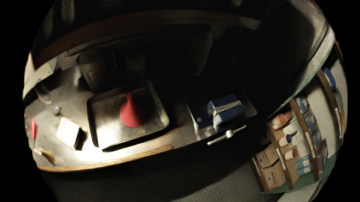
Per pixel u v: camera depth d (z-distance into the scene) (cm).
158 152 42.3
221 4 50.6
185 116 53.9
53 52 20.0
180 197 106.6
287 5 71.9
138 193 100.8
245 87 170.2
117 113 48.7
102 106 48.6
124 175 107.6
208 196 110.6
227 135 46.8
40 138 29.5
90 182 91.2
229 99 46.3
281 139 95.4
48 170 22.4
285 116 100.1
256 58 139.7
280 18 88.7
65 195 62.8
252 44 117.2
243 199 110.5
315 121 70.0
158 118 51.2
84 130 41.6
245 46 116.6
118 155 40.8
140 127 48.0
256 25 45.2
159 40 58.1
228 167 130.9
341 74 34.8
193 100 56.8
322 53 57.3
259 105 153.6
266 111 144.3
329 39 40.4
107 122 45.9
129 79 58.0
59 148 33.3
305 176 69.1
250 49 123.8
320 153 49.9
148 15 28.9
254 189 118.0
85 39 24.9
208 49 52.4
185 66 68.1
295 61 91.8
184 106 56.2
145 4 30.1
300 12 61.6
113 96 51.5
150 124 49.4
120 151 41.7
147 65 64.1
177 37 60.7
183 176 119.4
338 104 34.8
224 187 117.8
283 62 106.1
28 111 29.7
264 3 37.6
